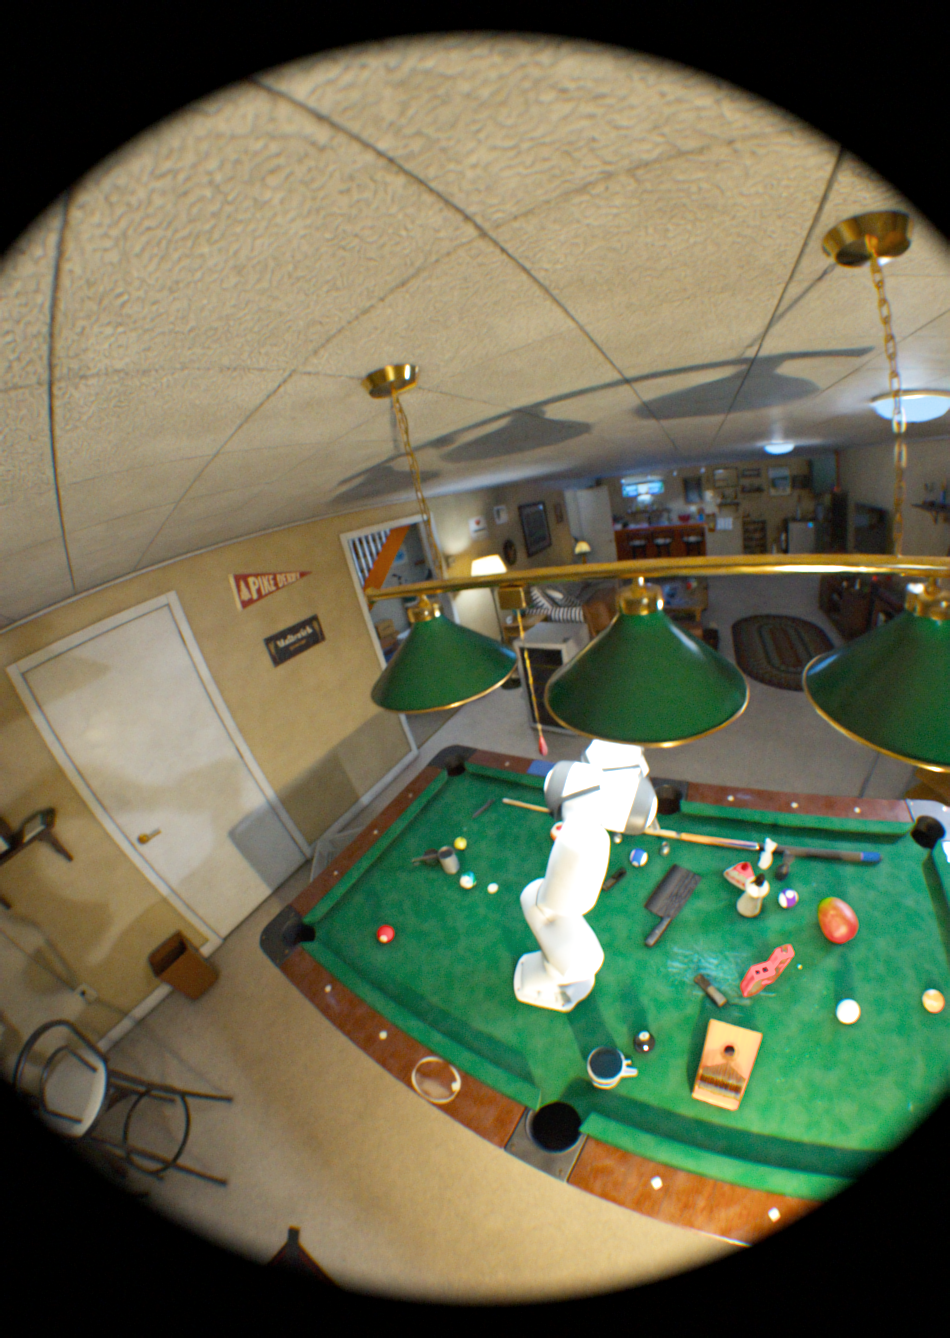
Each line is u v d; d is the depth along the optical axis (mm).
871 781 1691
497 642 800
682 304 385
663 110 88
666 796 1370
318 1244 429
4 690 940
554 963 618
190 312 211
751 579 5792
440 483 2613
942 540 1721
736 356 594
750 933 775
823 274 242
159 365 260
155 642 1580
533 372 662
